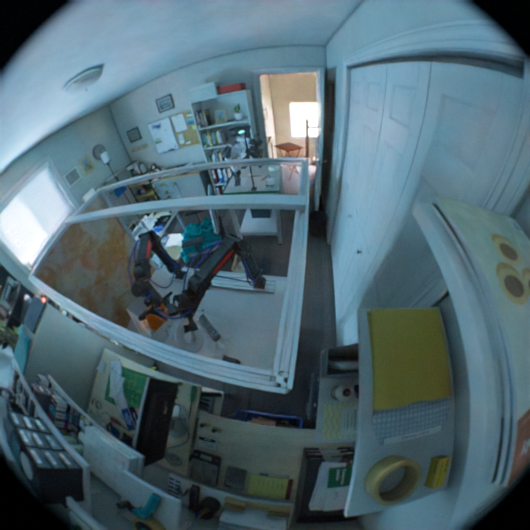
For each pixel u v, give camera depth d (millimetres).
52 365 576
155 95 1898
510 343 52
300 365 1594
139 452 422
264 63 1597
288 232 2663
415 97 362
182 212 3308
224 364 216
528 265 79
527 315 55
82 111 1213
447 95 222
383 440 207
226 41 994
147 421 530
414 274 540
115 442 381
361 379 301
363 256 1111
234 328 1017
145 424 520
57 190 1493
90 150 1881
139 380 918
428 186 438
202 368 213
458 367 243
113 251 933
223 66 1635
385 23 241
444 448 155
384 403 243
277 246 2518
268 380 200
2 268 700
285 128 5252
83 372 818
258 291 1137
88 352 909
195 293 703
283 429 746
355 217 1291
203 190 2905
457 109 214
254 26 717
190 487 372
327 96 1741
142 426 498
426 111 336
